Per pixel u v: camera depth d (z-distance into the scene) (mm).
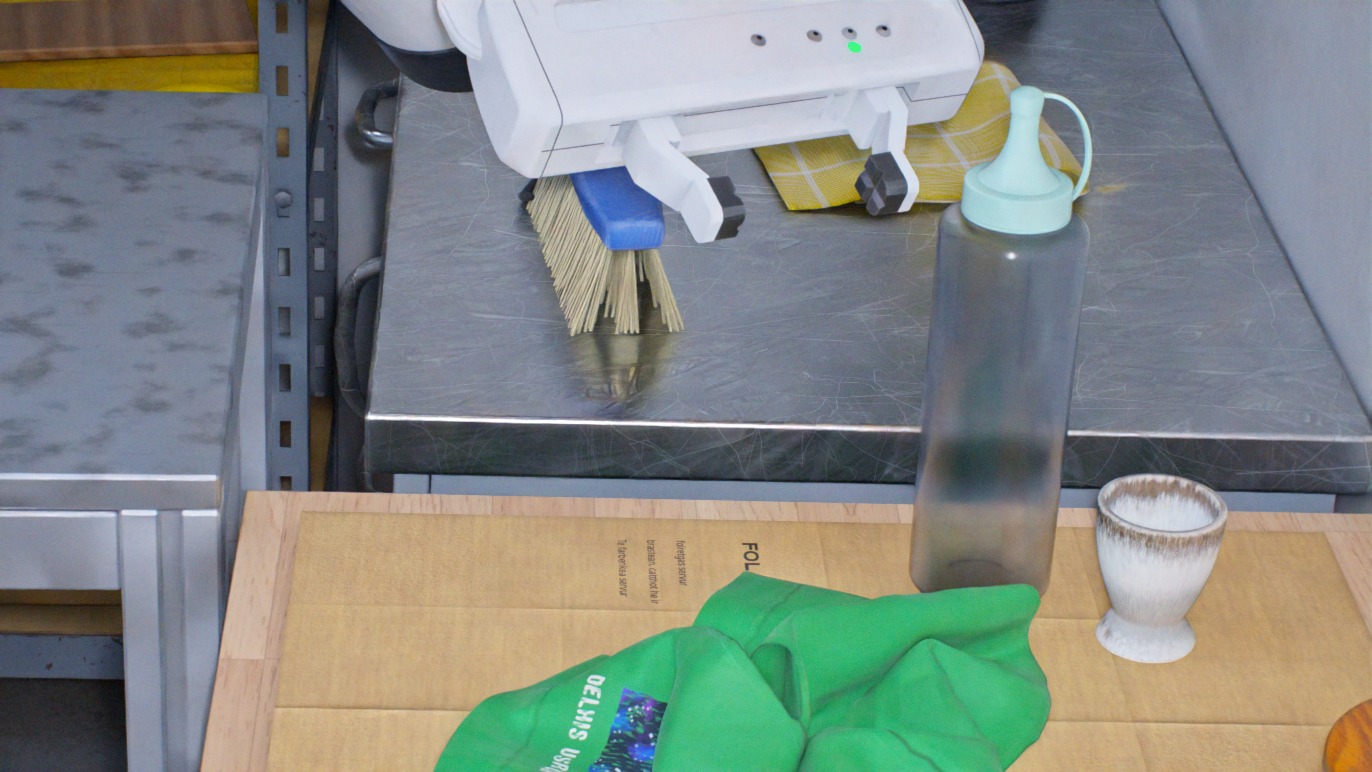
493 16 1168
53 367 1349
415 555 1271
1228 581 1283
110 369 1350
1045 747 1166
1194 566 1201
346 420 3068
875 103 1208
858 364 1455
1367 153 1453
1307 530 1333
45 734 2748
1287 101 1603
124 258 1451
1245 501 1439
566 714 1152
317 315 3017
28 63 2616
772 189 1632
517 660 1203
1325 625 1255
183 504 1274
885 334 1484
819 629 1144
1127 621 1223
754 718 1117
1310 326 1514
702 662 1123
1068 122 1735
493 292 1506
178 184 1529
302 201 2464
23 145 1563
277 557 1273
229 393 1338
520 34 1164
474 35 1177
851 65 1206
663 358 1451
